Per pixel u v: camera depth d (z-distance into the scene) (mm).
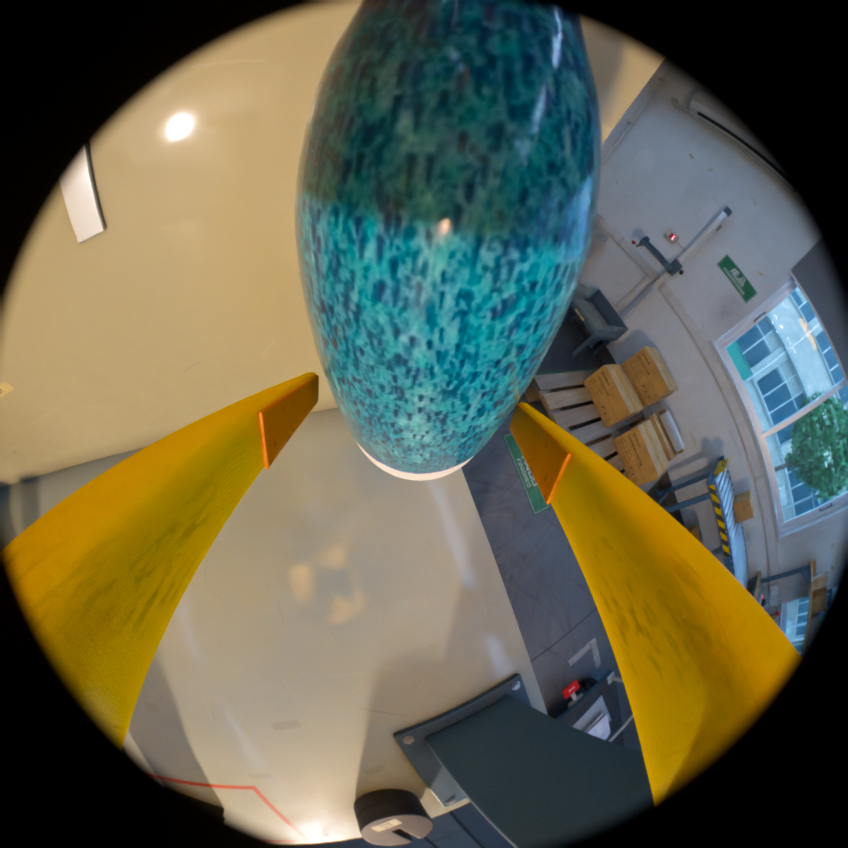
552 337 57
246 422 52
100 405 167
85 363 120
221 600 243
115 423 202
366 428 89
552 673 1000
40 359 73
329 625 278
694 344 1408
